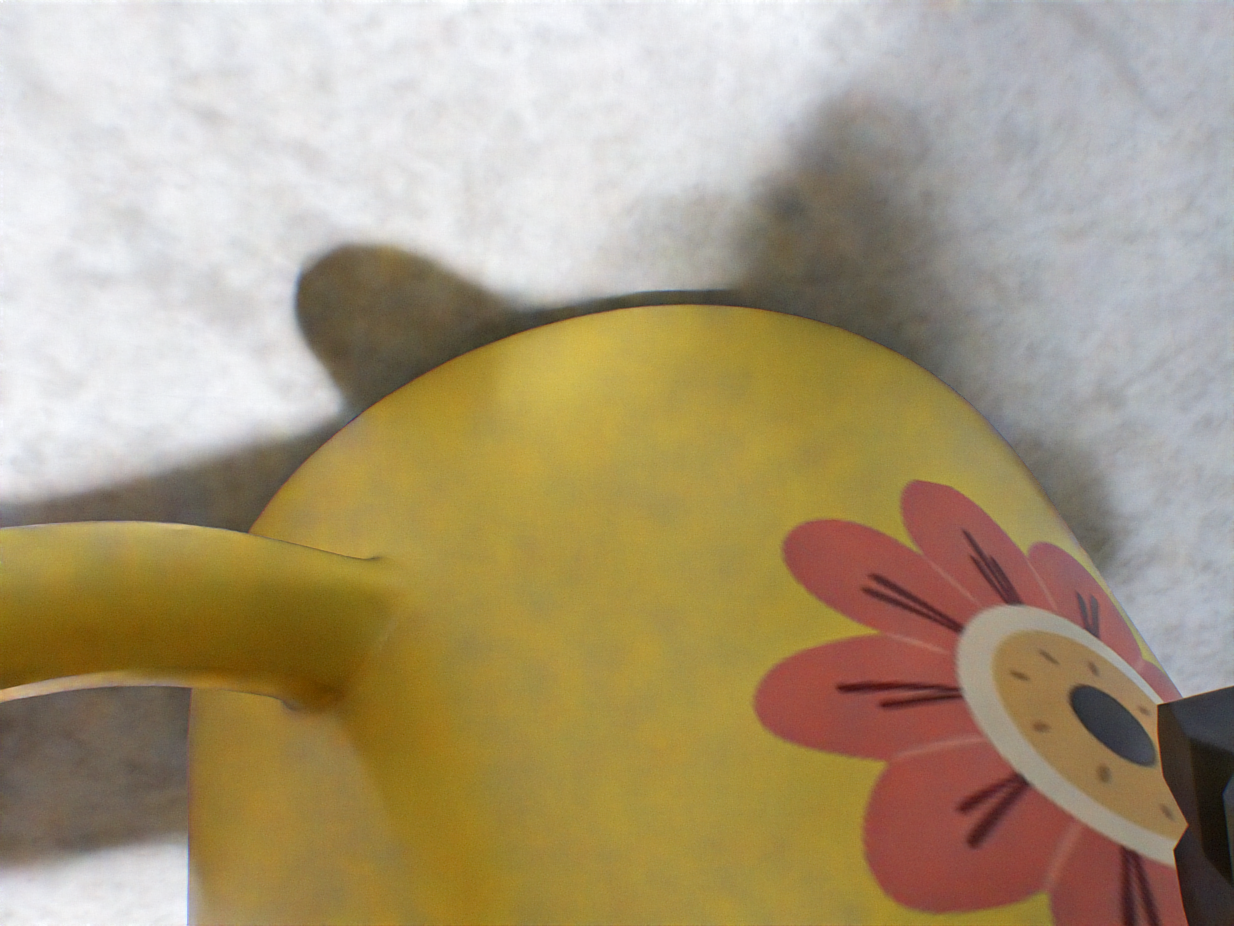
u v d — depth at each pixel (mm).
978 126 132
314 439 134
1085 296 146
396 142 120
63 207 116
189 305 124
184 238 120
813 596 100
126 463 131
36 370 124
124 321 123
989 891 82
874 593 101
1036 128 134
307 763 104
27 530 80
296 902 97
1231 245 147
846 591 101
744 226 132
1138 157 139
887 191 134
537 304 132
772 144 128
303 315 127
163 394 128
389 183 122
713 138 127
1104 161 138
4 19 107
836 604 100
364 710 103
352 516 118
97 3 108
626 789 89
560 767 91
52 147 113
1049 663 102
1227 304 152
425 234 125
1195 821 71
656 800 88
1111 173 139
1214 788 69
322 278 125
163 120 114
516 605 102
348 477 121
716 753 90
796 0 121
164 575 87
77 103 112
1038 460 158
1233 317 153
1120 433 158
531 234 128
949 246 139
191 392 128
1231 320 153
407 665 103
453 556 108
